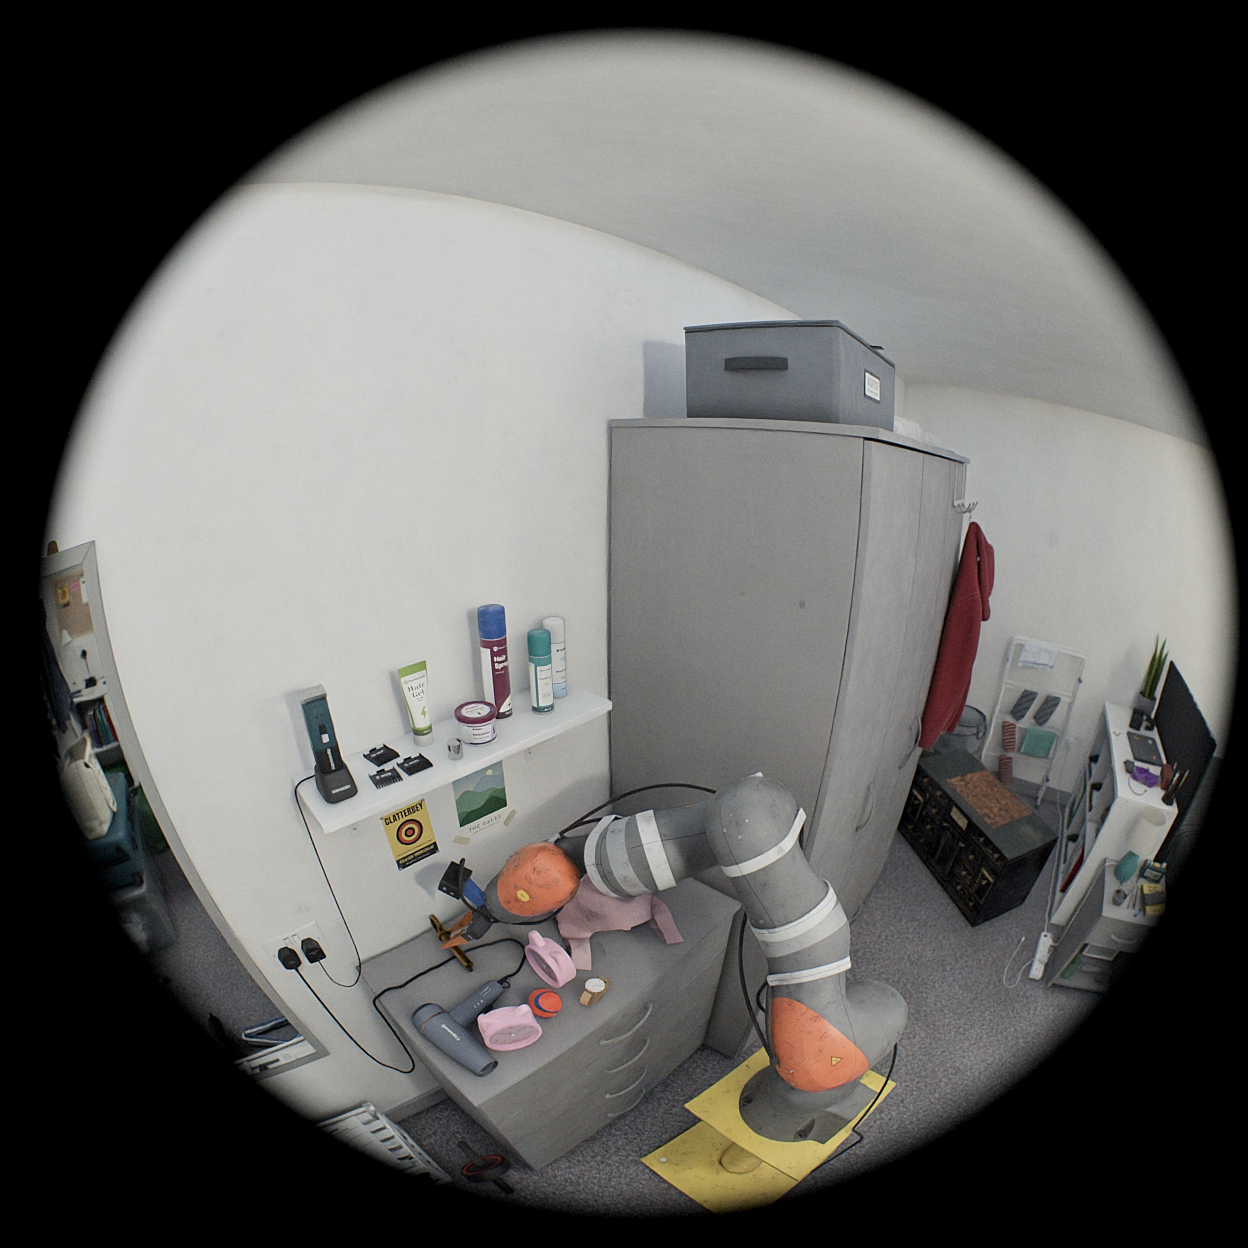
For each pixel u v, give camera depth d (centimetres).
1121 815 144.6
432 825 103.3
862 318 156.8
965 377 222.2
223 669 65.8
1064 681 249.2
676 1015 114.9
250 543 66.1
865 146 48.6
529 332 94.6
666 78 38.3
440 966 94.1
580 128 52.2
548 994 85.1
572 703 110.0
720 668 110.5
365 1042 93.1
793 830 72.1
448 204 71.5
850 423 91.6
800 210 79.0
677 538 110.1
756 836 68.8
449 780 84.4
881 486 86.0
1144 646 206.0
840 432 82.0
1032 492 242.7
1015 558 259.6
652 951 103.9
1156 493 183.0
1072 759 249.4
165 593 55.9
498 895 88.1
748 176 67.3
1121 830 144.3
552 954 89.6
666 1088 129.7
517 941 104.0
